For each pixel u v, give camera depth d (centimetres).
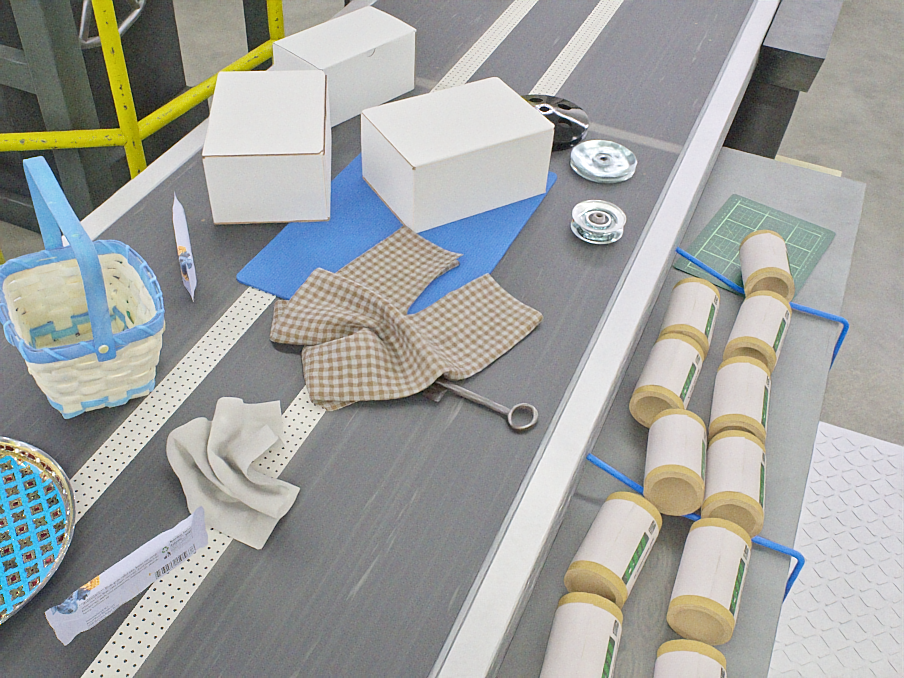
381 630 87.5
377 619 88.3
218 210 128.2
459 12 180.9
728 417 113.1
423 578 91.7
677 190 141.7
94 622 85.1
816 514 201.9
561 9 183.9
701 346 123.9
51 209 93.5
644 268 128.0
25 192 271.6
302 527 95.3
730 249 146.6
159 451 101.4
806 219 153.6
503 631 88.4
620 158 145.4
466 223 132.3
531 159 132.4
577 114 151.5
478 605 90.2
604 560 97.0
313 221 130.9
